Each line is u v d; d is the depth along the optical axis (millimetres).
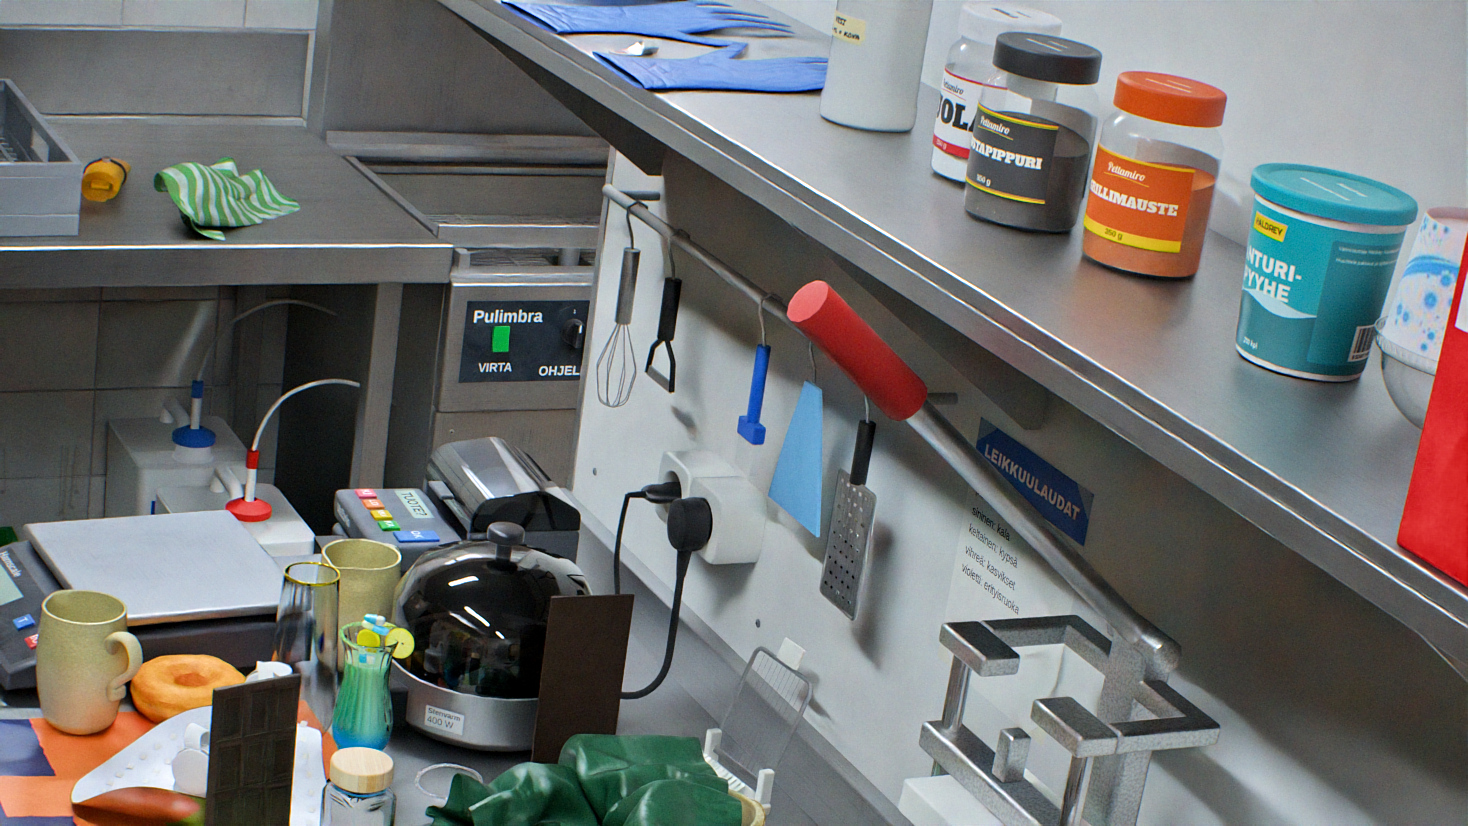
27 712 2264
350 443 4162
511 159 4394
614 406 2551
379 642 2166
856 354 1569
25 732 2228
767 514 2387
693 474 2419
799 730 2316
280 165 4036
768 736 2361
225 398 4456
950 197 1758
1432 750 1631
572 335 3843
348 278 3669
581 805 2147
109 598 2241
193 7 4152
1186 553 1845
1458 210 1430
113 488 4209
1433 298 1386
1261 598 1774
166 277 3549
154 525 2502
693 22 2162
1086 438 1944
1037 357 1507
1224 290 1644
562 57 2062
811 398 2206
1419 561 1240
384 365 3794
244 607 2364
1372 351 1568
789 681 2368
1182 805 1865
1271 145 1733
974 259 1619
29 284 3465
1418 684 1639
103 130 4098
